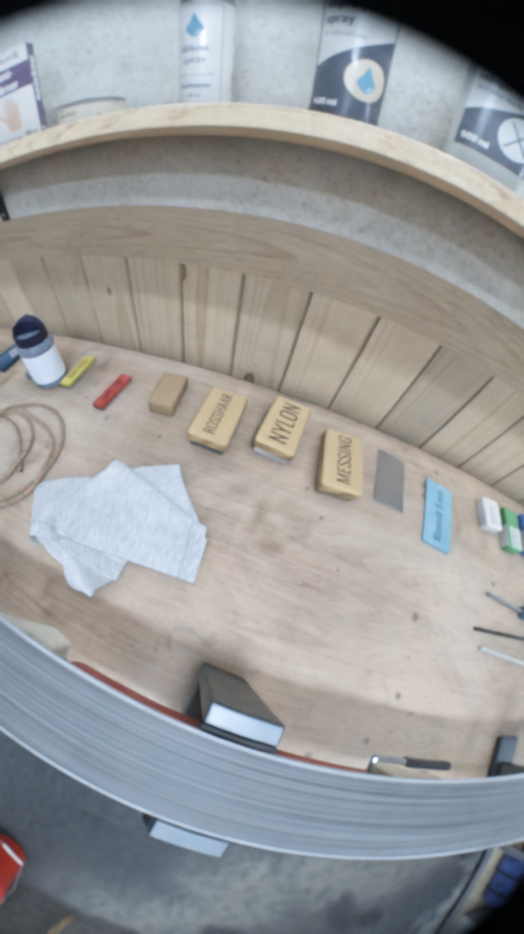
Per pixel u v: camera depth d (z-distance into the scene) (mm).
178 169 239
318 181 204
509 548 359
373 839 102
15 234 379
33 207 322
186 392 515
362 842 103
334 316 351
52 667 166
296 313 374
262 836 114
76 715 152
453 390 344
